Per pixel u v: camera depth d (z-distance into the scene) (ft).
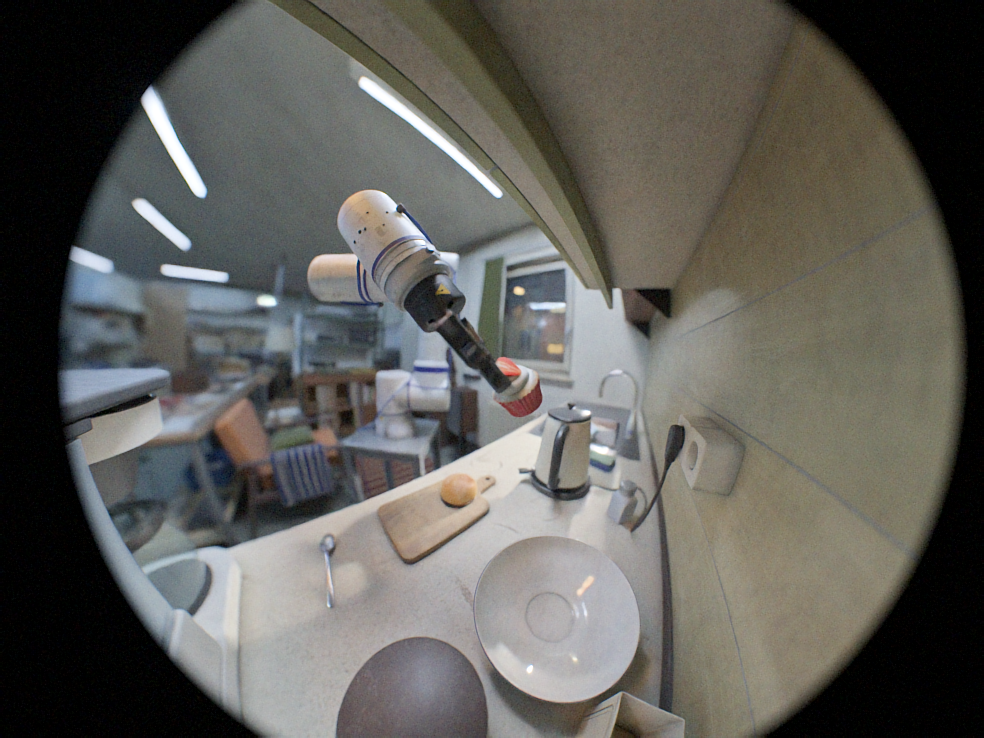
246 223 3.127
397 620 0.388
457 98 0.312
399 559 0.687
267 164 1.795
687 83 0.166
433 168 3.394
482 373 0.718
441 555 0.774
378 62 0.168
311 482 2.503
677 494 0.863
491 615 0.439
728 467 0.420
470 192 4.363
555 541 0.782
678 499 0.823
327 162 2.458
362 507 0.971
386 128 2.124
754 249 0.365
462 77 0.175
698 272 0.914
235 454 1.568
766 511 0.228
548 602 0.540
